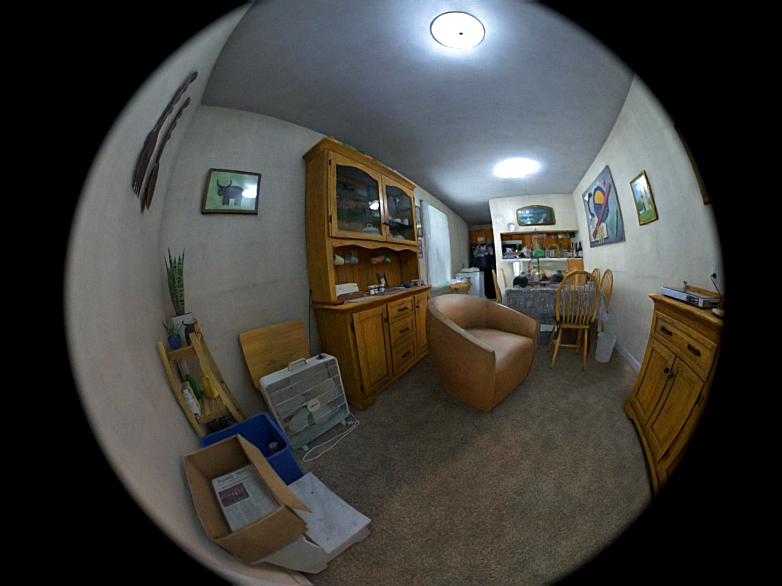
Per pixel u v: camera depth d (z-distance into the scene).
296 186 1.206
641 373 0.402
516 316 1.426
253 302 1.019
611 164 0.750
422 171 2.326
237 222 0.885
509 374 1.035
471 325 1.679
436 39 0.337
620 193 0.800
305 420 0.951
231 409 0.570
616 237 1.100
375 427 1.083
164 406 0.233
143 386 0.153
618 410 0.507
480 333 1.442
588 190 1.527
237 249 0.910
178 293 0.524
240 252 0.929
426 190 3.041
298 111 0.908
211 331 0.776
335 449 0.874
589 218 1.759
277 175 1.057
